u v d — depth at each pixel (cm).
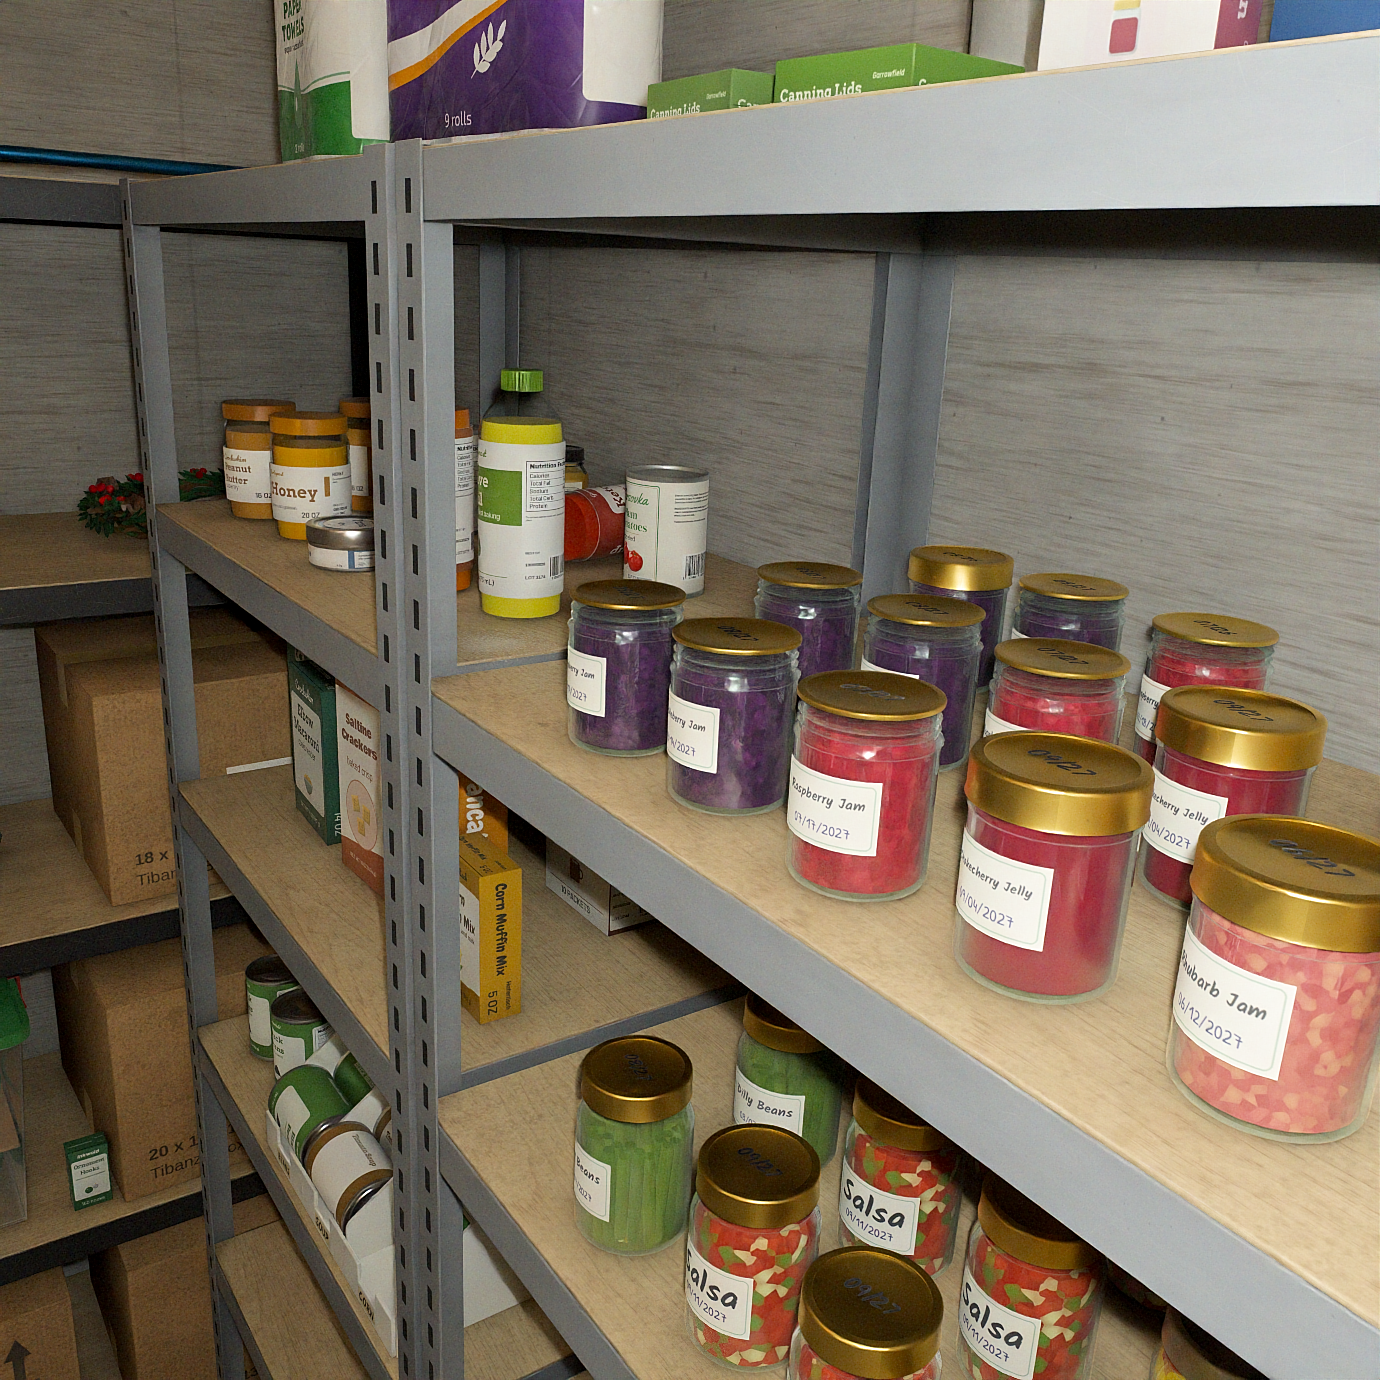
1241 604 89.4
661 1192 85.4
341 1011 115.1
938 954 56.9
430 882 92.6
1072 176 40.5
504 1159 95.3
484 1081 107.0
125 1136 172.8
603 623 76.0
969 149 43.7
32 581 147.5
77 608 149.0
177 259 188.1
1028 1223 73.5
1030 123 41.5
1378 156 32.9
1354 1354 38.0
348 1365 162.1
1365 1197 42.7
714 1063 108.1
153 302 144.1
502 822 118.7
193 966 168.3
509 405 170.6
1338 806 75.9
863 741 58.9
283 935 127.3
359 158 86.0
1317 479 83.7
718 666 68.7
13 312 178.2
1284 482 85.6
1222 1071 45.6
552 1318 85.9
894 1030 53.1
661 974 121.5
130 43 177.4
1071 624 83.5
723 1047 110.4
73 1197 172.9
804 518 126.5
